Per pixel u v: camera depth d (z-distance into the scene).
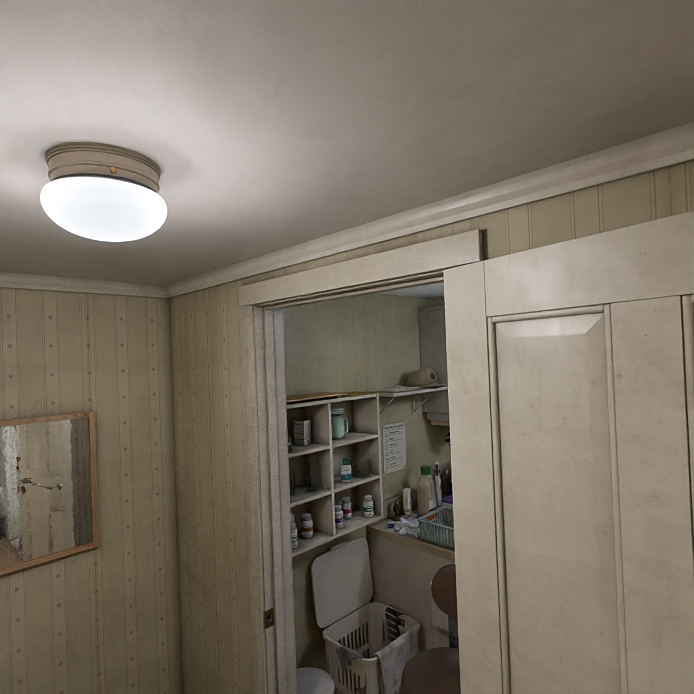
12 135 0.685
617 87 0.620
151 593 2.003
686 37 0.523
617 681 0.747
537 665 0.861
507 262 0.887
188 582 2.019
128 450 1.957
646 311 0.689
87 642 1.820
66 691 1.764
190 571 2.004
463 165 0.860
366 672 1.948
